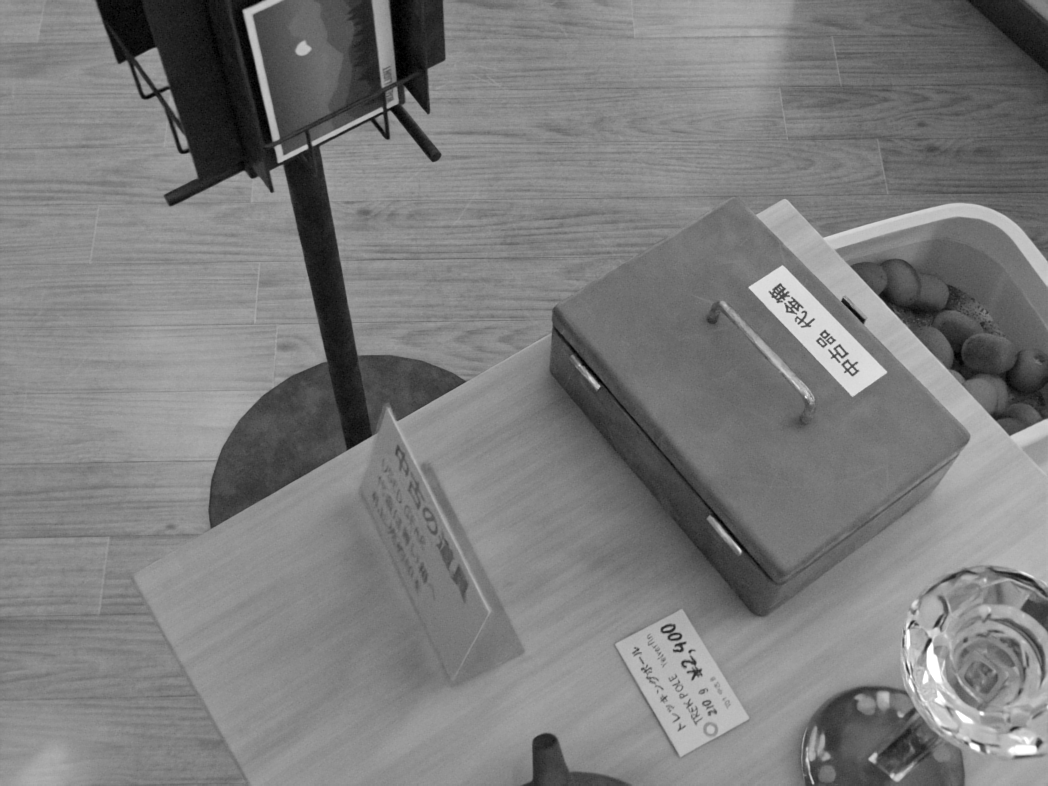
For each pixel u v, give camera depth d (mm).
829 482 808
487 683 831
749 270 881
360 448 907
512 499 891
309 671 833
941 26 2067
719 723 821
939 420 830
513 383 933
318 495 890
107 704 1544
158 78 1991
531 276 1835
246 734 814
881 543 881
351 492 892
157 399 1734
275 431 1696
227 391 1742
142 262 1835
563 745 814
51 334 1778
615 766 808
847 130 1966
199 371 1755
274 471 1667
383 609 853
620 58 2025
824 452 818
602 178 1917
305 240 1162
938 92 2004
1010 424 1603
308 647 840
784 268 882
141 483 1677
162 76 1993
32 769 1507
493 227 1873
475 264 1843
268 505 886
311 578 862
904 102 1994
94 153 1923
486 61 2018
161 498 1668
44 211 1873
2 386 1740
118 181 1900
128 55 925
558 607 856
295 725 817
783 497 803
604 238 1867
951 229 1754
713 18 2067
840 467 813
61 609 1597
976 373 1712
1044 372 1682
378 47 914
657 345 852
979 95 2002
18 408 1725
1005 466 909
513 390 931
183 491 1673
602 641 846
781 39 2049
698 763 810
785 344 854
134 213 1874
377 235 1863
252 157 920
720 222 899
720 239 892
